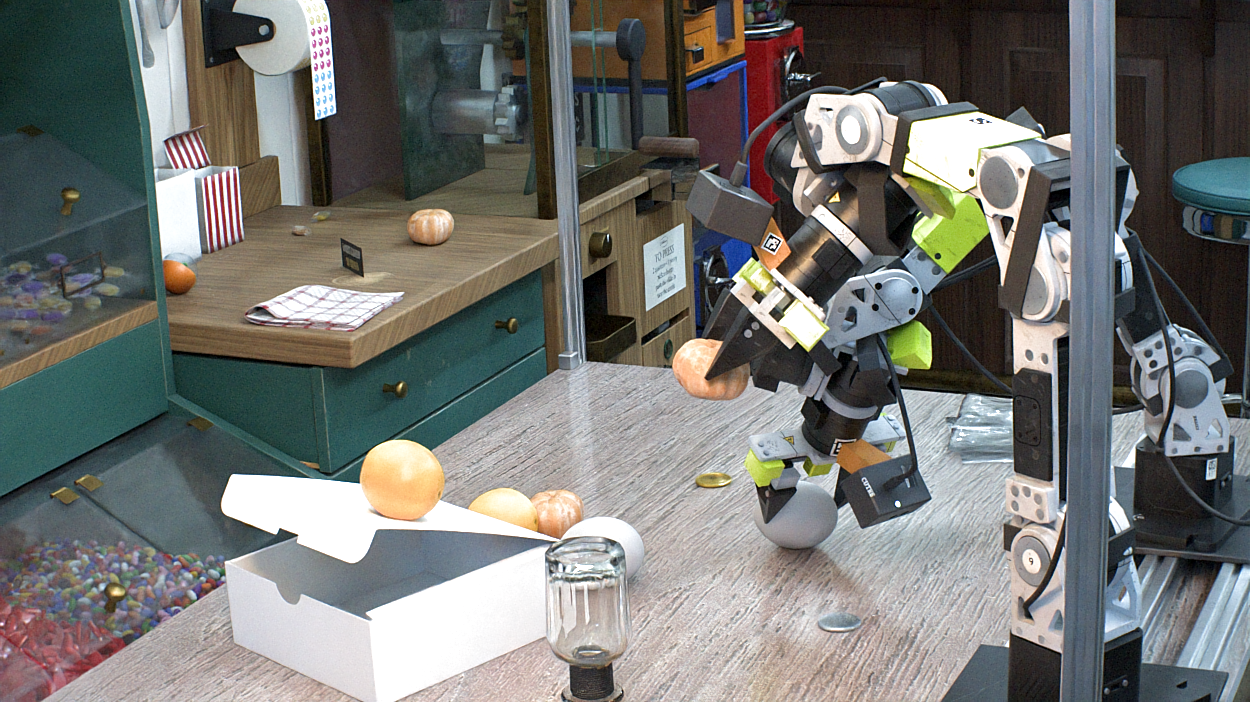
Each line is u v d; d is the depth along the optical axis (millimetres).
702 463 2274
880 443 1998
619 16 3524
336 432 2439
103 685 1791
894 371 1874
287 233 2880
